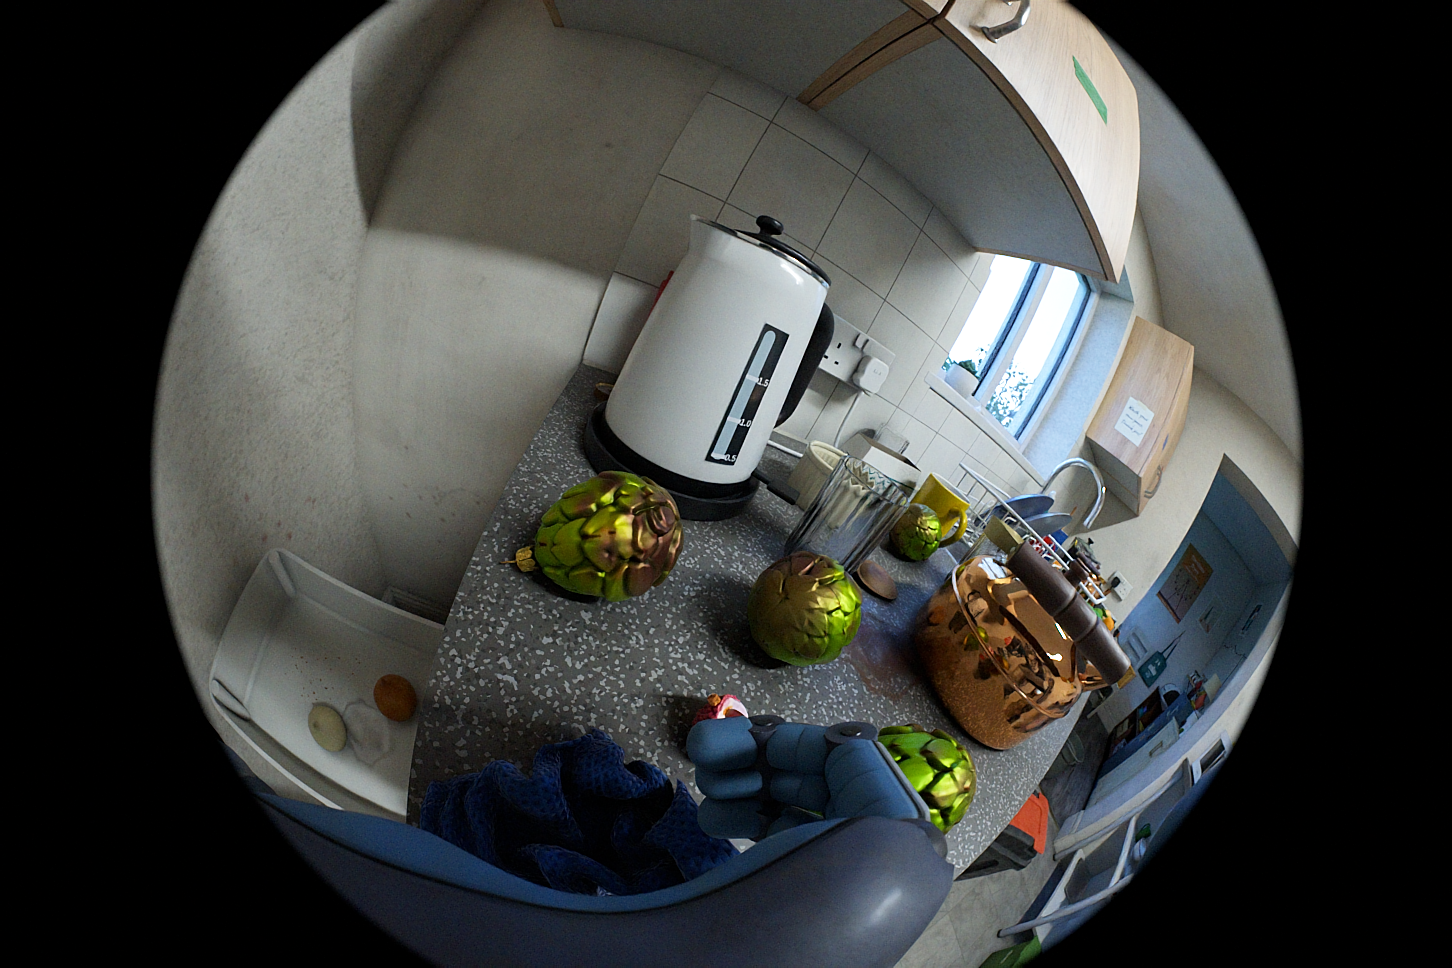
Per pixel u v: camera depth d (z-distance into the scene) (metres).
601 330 0.450
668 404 0.247
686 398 0.244
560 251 0.383
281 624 0.159
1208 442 0.500
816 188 0.385
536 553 0.156
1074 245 0.233
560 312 0.430
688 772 0.116
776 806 0.065
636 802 0.092
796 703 0.172
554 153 0.300
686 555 0.243
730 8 0.134
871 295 0.490
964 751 0.095
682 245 0.408
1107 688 1.629
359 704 0.193
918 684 0.218
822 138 0.339
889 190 0.392
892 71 0.166
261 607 0.128
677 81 0.269
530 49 0.175
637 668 0.154
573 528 0.146
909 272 0.474
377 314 0.334
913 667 0.234
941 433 0.679
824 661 0.171
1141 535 0.882
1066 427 0.897
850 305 0.495
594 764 0.089
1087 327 0.799
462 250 0.338
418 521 0.552
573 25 0.161
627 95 0.271
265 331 0.123
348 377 0.355
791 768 0.062
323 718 0.122
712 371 0.237
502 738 0.093
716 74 0.269
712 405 0.247
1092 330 0.785
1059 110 0.091
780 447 0.519
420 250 0.312
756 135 0.330
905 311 0.513
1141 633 1.487
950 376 0.707
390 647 0.286
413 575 0.625
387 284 0.317
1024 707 0.150
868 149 0.351
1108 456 0.789
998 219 0.322
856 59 0.171
